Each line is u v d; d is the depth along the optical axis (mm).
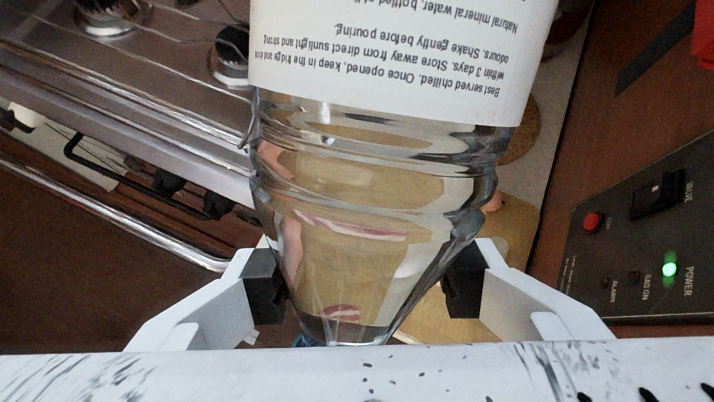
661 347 54
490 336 321
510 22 53
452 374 52
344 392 51
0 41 446
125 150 465
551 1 58
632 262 195
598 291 213
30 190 1307
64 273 1192
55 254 1216
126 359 60
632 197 214
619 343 56
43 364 60
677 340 56
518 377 51
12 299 1158
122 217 462
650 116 257
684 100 227
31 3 550
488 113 58
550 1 58
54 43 530
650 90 271
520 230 360
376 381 52
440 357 55
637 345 55
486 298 91
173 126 466
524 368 52
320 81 55
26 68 501
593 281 222
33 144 686
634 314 178
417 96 53
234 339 93
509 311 84
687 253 162
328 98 55
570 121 410
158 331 75
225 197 463
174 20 549
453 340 320
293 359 57
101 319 1137
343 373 53
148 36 536
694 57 235
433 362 54
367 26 50
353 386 51
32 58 438
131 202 892
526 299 78
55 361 61
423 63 52
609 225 230
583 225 252
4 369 59
